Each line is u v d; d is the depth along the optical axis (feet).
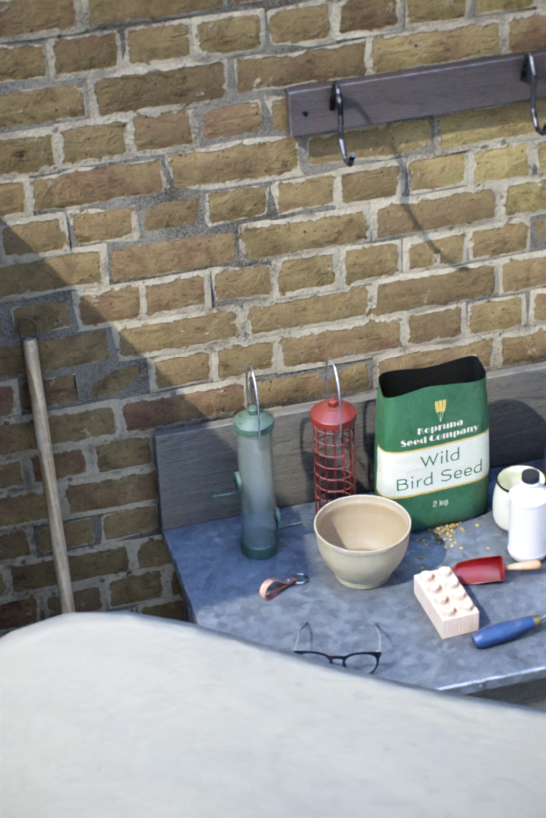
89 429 12.555
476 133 12.169
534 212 12.555
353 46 11.702
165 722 5.416
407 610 12.250
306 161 12.004
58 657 5.832
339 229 12.273
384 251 12.432
